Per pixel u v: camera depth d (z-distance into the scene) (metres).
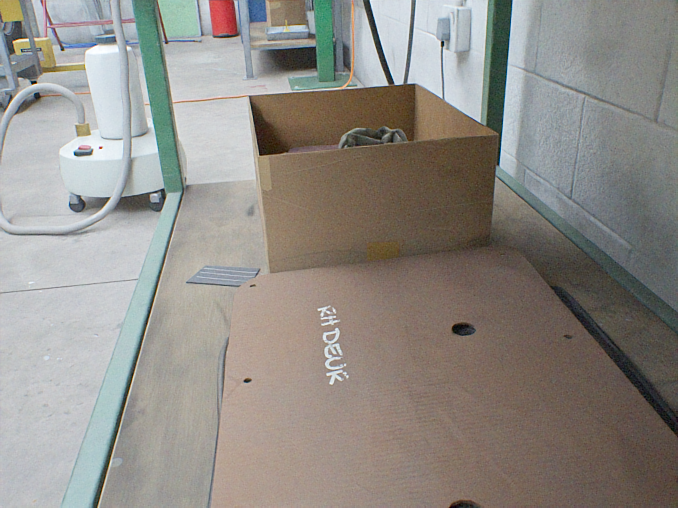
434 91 1.895
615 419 0.519
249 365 0.636
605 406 0.535
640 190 0.884
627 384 0.558
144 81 3.592
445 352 0.628
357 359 0.629
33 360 1.044
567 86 1.069
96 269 1.355
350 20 3.404
